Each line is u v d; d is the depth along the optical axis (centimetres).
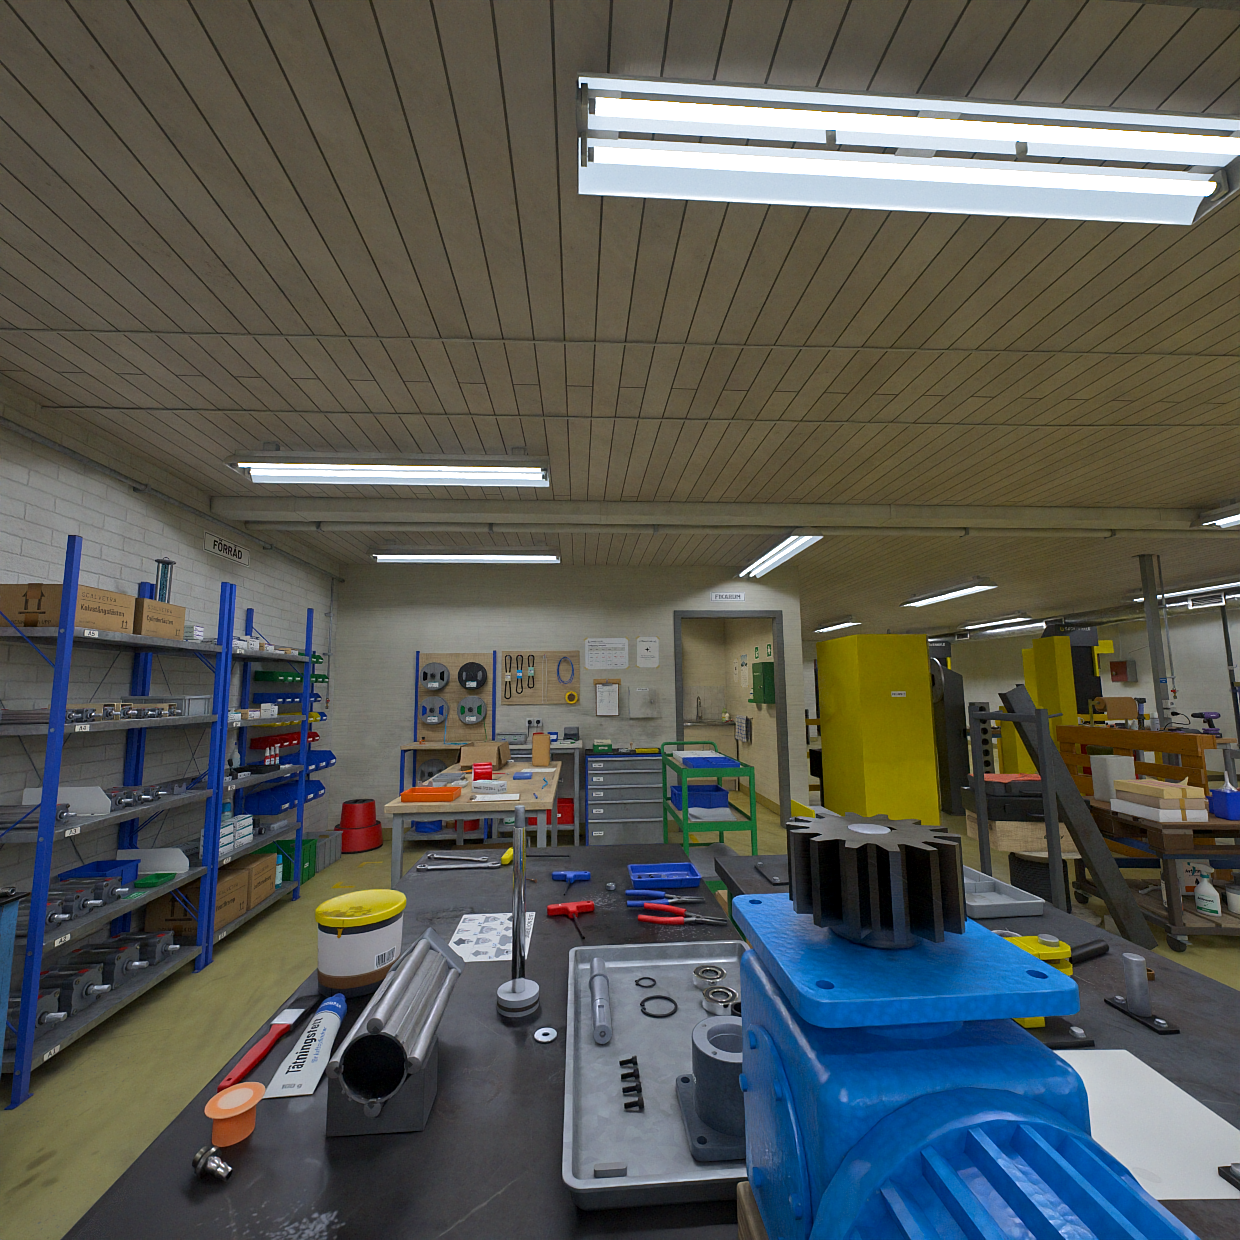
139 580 301.3
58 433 254.5
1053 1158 22.1
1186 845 288.9
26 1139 175.4
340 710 538.5
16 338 200.1
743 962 38.6
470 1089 66.1
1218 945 296.6
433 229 155.0
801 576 640.3
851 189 135.0
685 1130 59.2
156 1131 178.1
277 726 437.9
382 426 269.1
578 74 106.5
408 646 549.7
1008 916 113.5
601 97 116.9
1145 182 133.0
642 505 379.0
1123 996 84.3
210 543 359.1
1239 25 109.1
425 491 356.7
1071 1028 74.1
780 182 133.5
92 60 112.9
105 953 245.7
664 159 125.3
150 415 256.1
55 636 228.6
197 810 346.5
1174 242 162.5
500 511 371.8
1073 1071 26.8
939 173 129.7
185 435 276.2
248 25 107.3
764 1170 32.6
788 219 153.0
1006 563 584.5
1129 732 450.8
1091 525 413.5
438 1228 49.0
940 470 331.6
